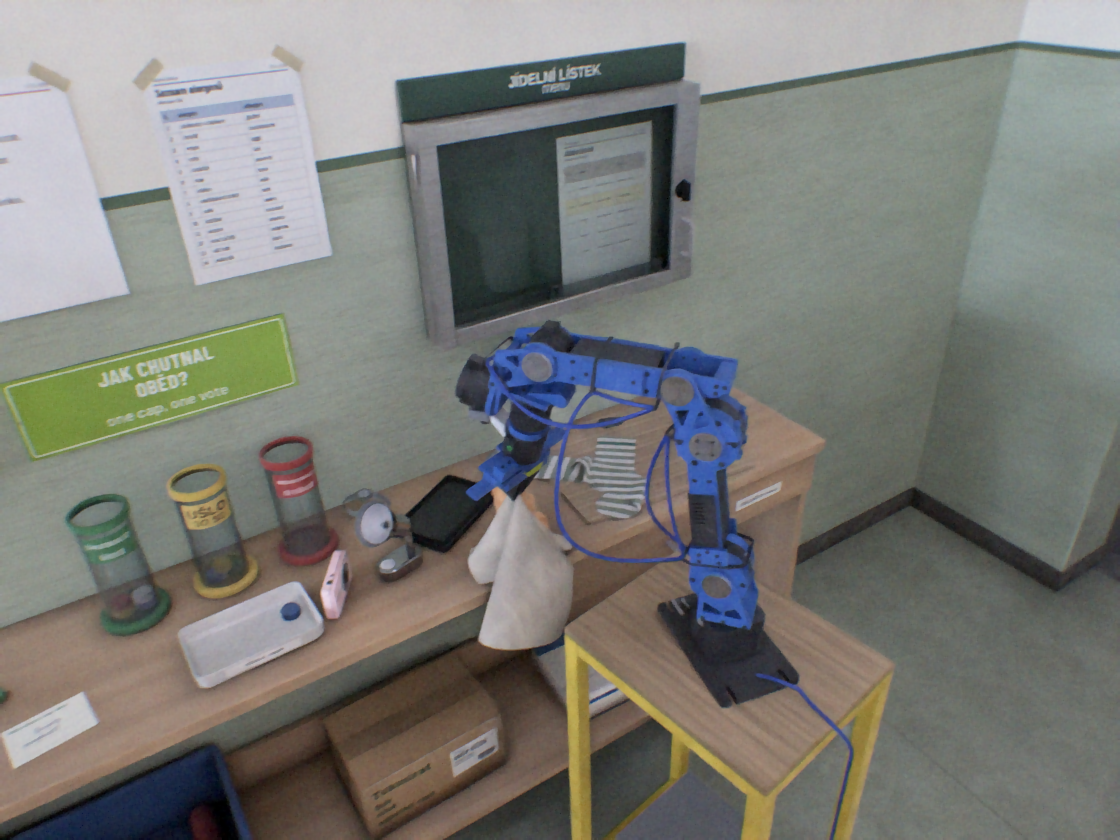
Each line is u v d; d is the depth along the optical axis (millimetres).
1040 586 2436
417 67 1286
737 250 1833
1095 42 1906
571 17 1387
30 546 1283
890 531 2668
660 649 1256
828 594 2436
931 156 2057
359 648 1249
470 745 1644
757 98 1678
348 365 1442
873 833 1812
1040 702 2089
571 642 1303
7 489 1229
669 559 1157
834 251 2013
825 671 1210
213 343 1294
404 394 1529
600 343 1094
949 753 1974
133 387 1258
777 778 1066
